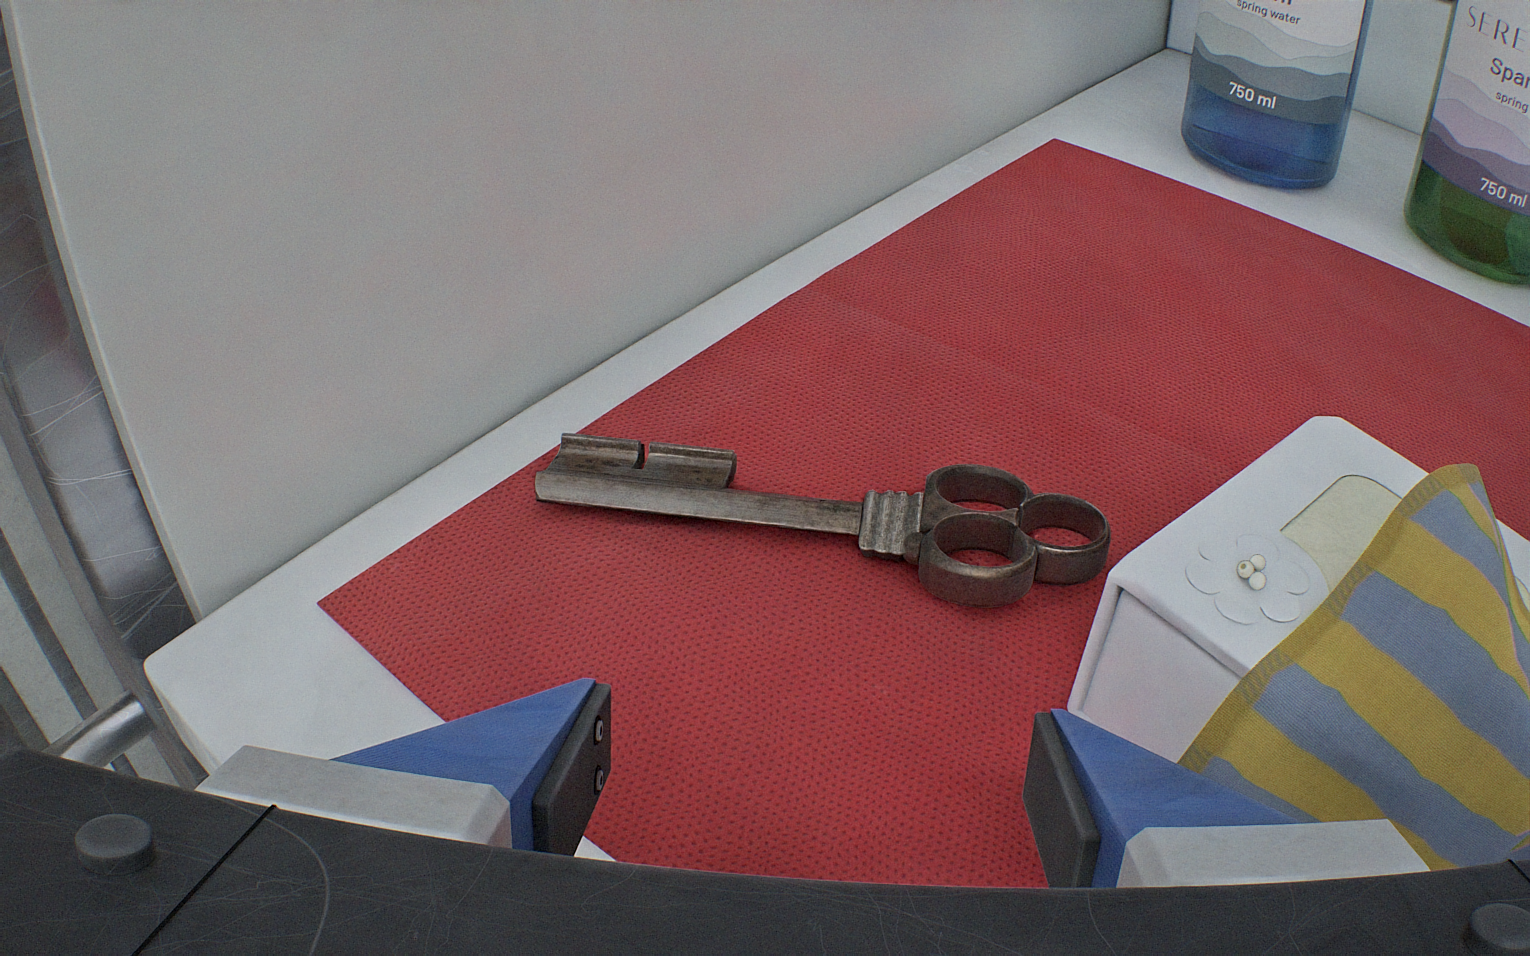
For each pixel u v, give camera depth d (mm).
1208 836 86
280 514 239
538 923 64
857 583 240
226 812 72
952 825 191
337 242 223
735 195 331
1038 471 272
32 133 159
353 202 222
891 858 186
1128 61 557
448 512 257
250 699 209
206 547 224
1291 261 372
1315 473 206
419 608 230
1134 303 340
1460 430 291
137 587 224
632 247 304
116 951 53
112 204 174
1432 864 142
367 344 242
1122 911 68
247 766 88
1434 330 339
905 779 199
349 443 249
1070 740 118
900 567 244
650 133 289
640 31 269
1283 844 84
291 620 227
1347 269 371
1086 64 511
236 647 220
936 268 353
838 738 207
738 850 187
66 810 67
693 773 200
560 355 298
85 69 158
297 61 195
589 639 225
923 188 405
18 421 186
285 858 67
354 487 256
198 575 225
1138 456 277
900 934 65
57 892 57
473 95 236
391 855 70
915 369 305
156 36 167
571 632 227
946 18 387
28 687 817
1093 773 108
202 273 198
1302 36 379
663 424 284
